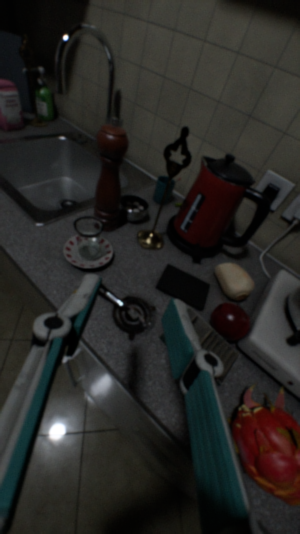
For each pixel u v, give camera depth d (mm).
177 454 360
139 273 477
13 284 1015
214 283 518
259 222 464
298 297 393
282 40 400
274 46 412
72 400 1005
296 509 275
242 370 390
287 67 417
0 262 912
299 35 381
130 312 408
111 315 394
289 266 633
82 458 880
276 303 433
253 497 273
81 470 854
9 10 792
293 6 365
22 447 52
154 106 647
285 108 454
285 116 461
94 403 1021
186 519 835
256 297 525
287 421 253
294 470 220
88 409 999
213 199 453
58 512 760
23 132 775
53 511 758
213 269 550
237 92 495
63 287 405
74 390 1034
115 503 816
